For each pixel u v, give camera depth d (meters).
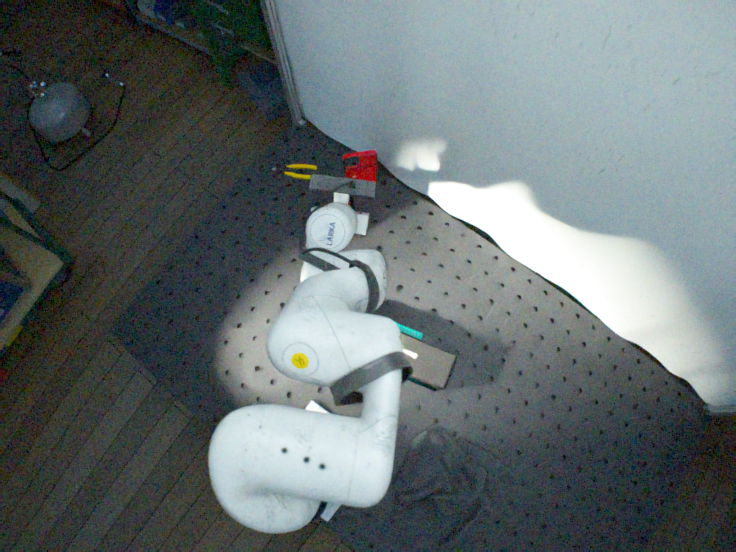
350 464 0.351
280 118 2.073
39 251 1.674
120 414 1.665
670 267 0.674
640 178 0.574
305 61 0.891
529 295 1.004
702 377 0.870
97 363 1.728
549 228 0.837
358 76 0.832
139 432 1.644
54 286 1.773
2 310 1.517
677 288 0.696
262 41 1.527
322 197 1.085
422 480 0.887
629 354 0.957
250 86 2.023
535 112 0.618
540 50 0.509
